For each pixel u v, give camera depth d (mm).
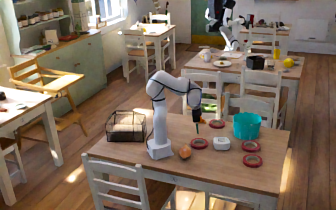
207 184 1927
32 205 2817
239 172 1919
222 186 1893
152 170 2043
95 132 3901
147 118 2560
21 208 2788
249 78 3447
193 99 1911
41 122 4110
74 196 2903
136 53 5159
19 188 3025
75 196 2902
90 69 4678
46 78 3908
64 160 3404
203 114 3312
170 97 4730
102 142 2265
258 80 3418
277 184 1814
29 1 3700
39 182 3095
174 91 1900
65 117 4274
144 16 6124
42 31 4202
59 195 2920
